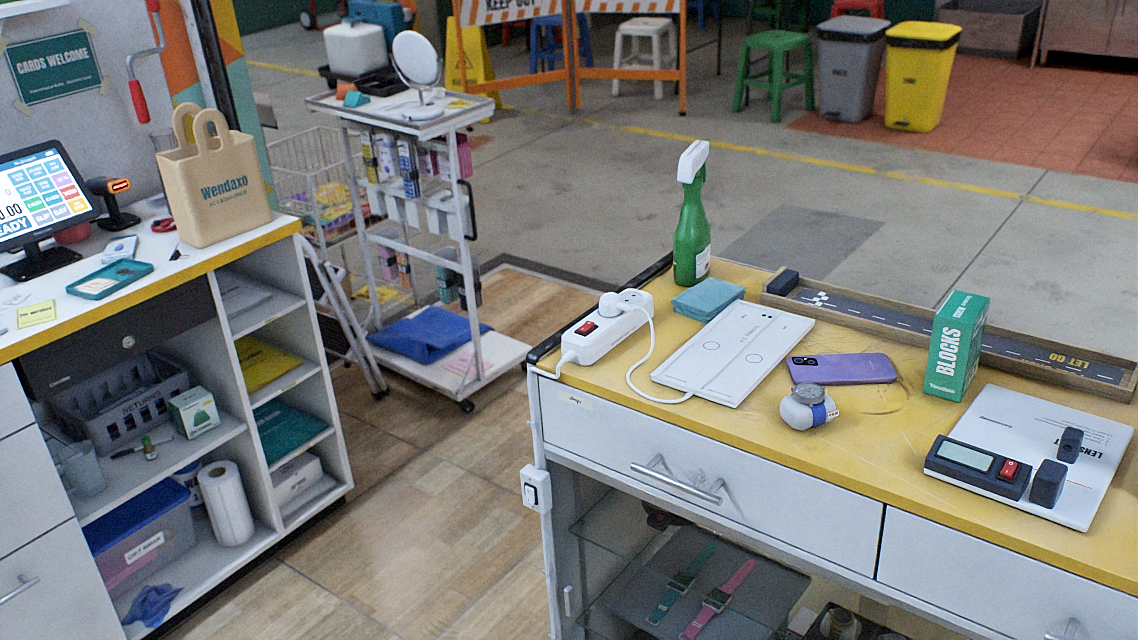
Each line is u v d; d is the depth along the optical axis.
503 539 2.569
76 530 2.000
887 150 5.030
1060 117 5.330
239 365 2.249
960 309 1.188
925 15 7.083
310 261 3.020
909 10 7.138
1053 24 6.039
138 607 2.284
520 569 2.466
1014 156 4.844
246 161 2.147
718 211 4.448
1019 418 1.159
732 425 1.201
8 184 1.992
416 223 3.013
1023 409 1.174
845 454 1.136
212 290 2.135
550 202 4.669
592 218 4.463
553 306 3.720
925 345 1.330
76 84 2.219
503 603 2.365
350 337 3.022
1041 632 1.028
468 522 2.638
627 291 1.454
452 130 2.676
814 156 5.016
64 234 2.181
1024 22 6.295
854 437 1.164
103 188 2.206
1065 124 5.223
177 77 2.418
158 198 2.411
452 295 3.091
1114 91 5.686
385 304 3.819
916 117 5.217
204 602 2.416
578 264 4.038
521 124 5.806
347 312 2.957
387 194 3.052
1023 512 1.030
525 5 5.532
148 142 2.402
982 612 1.065
